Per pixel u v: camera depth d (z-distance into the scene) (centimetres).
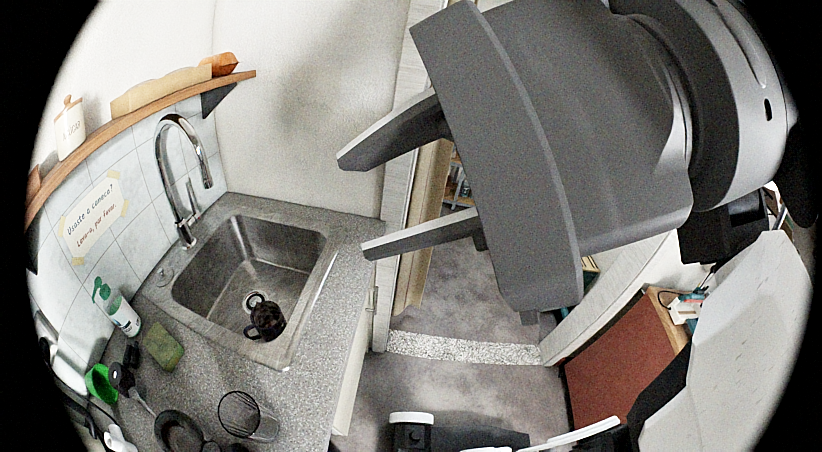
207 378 27.3
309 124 55.3
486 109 6.0
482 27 5.4
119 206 24.7
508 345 141.7
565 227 5.5
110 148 18.4
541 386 120.4
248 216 61.5
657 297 71.5
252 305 57.9
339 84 48.9
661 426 10.6
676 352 51.2
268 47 41.7
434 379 119.5
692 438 5.8
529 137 5.6
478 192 6.5
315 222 64.3
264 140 58.0
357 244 61.4
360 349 90.7
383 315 101.5
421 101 8.0
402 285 122.8
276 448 23.3
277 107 52.2
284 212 65.7
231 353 32.8
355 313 46.4
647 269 74.4
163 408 18.2
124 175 24.8
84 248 13.8
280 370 33.7
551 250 5.8
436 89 6.5
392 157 11.7
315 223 64.1
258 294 61.4
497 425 101.1
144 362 21.9
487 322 154.2
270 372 32.9
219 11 31.6
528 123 5.5
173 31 22.3
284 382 32.4
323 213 68.5
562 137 5.4
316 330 41.7
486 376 124.1
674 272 76.4
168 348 25.2
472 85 6.0
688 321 55.0
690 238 16.5
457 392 115.0
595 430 25.1
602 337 99.4
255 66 44.5
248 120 54.1
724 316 8.0
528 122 5.5
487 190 6.4
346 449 82.1
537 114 5.6
